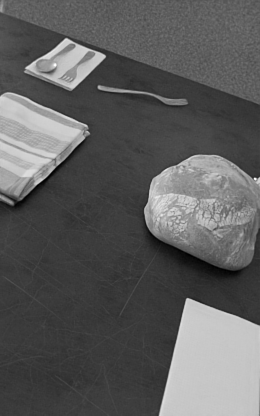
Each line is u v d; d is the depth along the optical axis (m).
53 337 0.475
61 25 1.532
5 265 0.527
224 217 0.579
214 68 1.513
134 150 0.779
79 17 1.500
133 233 0.625
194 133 0.881
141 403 0.448
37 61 0.896
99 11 1.473
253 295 0.600
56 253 0.561
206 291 0.582
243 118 0.989
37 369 0.445
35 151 0.678
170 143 0.829
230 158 0.847
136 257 0.593
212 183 0.597
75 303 0.514
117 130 0.813
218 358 0.506
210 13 1.403
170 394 0.459
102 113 0.843
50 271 0.538
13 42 0.961
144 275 0.574
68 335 0.482
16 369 0.439
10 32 0.993
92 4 1.463
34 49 0.963
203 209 0.581
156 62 1.543
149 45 1.509
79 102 0.850
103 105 0.866
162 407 0.448
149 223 0.620
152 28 1.470
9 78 0.845
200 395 0.467
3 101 0.751
